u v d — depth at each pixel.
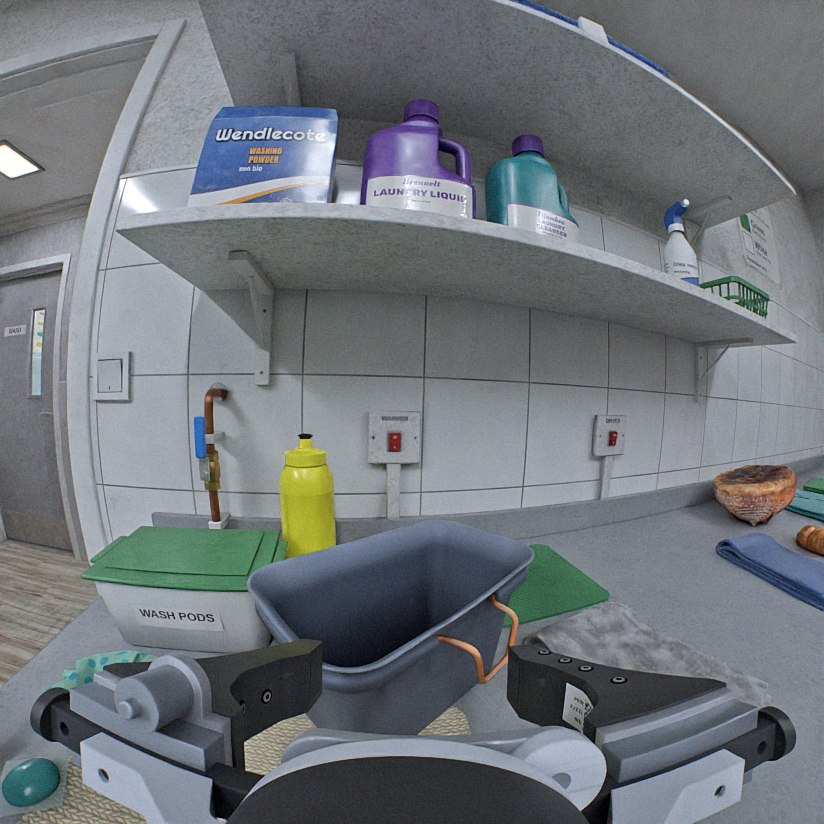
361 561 0.267
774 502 0.471
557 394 0.610
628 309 0.513
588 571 0.456
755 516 0.508
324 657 0.228
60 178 0.993
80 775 0.087
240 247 0.321
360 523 0.526
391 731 0.168
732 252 0.737
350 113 0.469
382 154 0.366
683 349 0.687
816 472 0.904
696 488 0.709
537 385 0.599
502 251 0.346
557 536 0.598
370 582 0.268
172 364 0.460
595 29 0.268
